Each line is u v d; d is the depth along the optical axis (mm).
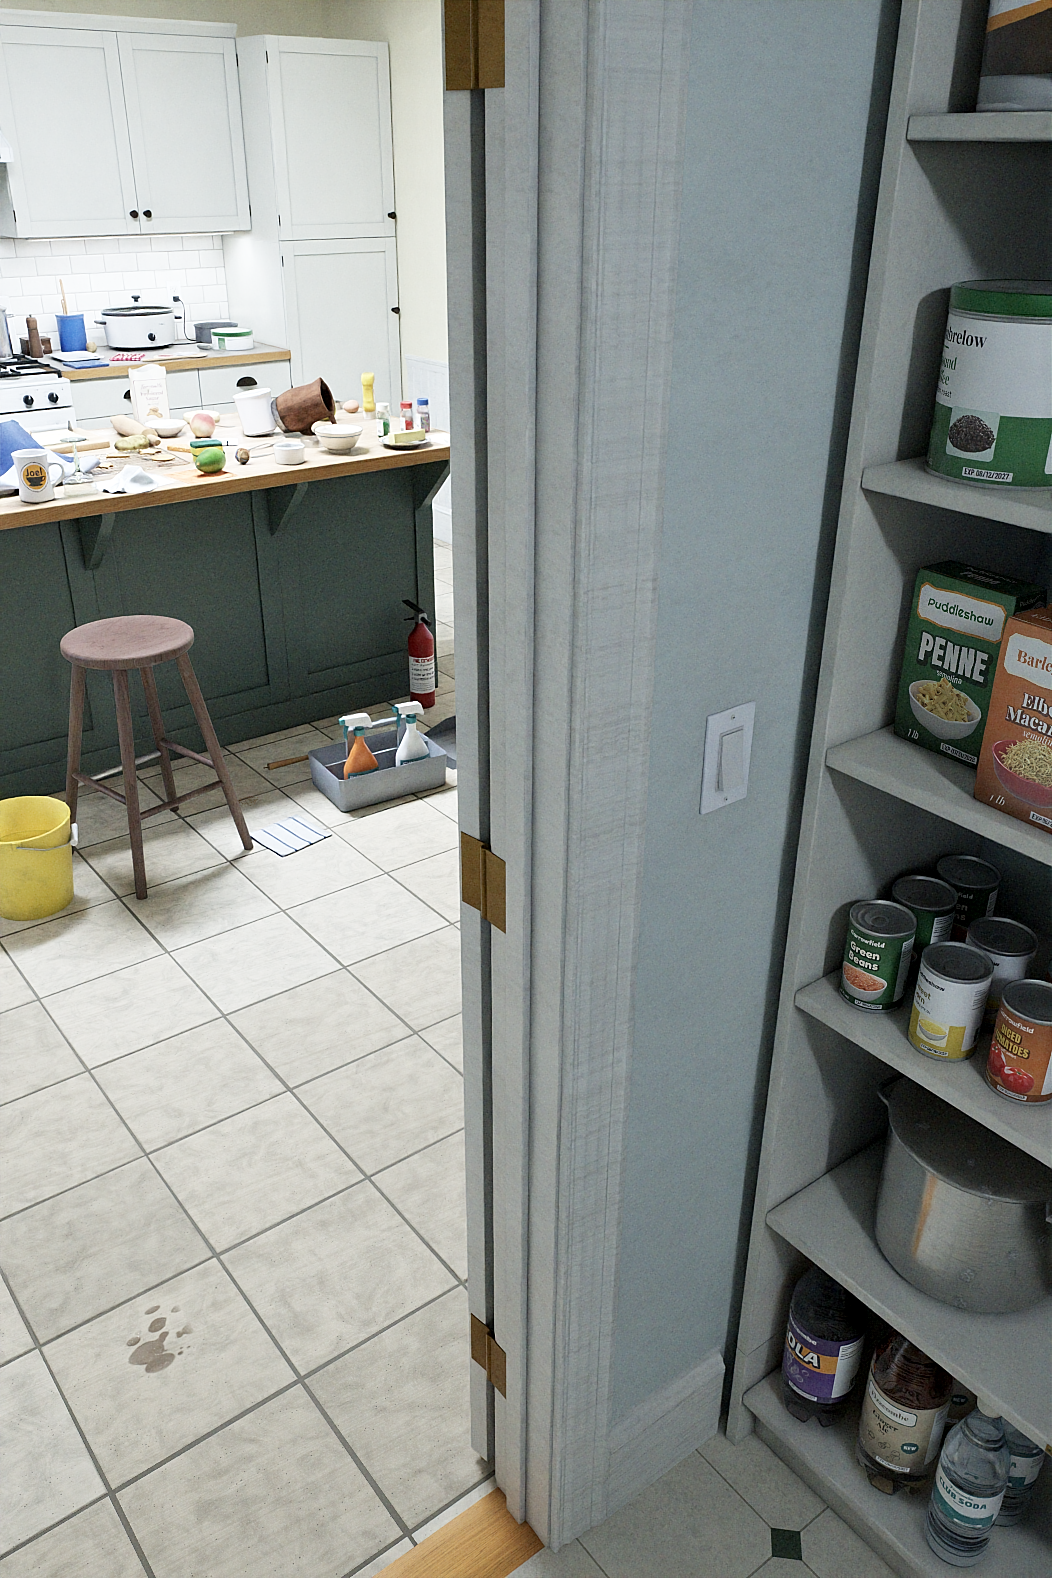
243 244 5763
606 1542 1742
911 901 1467
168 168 5355
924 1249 1506
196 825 3585
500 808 1290
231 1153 2414
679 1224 1624
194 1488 1812
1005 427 1103
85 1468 1837
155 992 2873
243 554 3856
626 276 995
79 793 3756
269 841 3497
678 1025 1453
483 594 1232
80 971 2947
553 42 930
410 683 4311
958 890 1501
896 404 1200
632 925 1300
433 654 4277
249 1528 1759
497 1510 1778
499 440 1118
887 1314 1515
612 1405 1694
